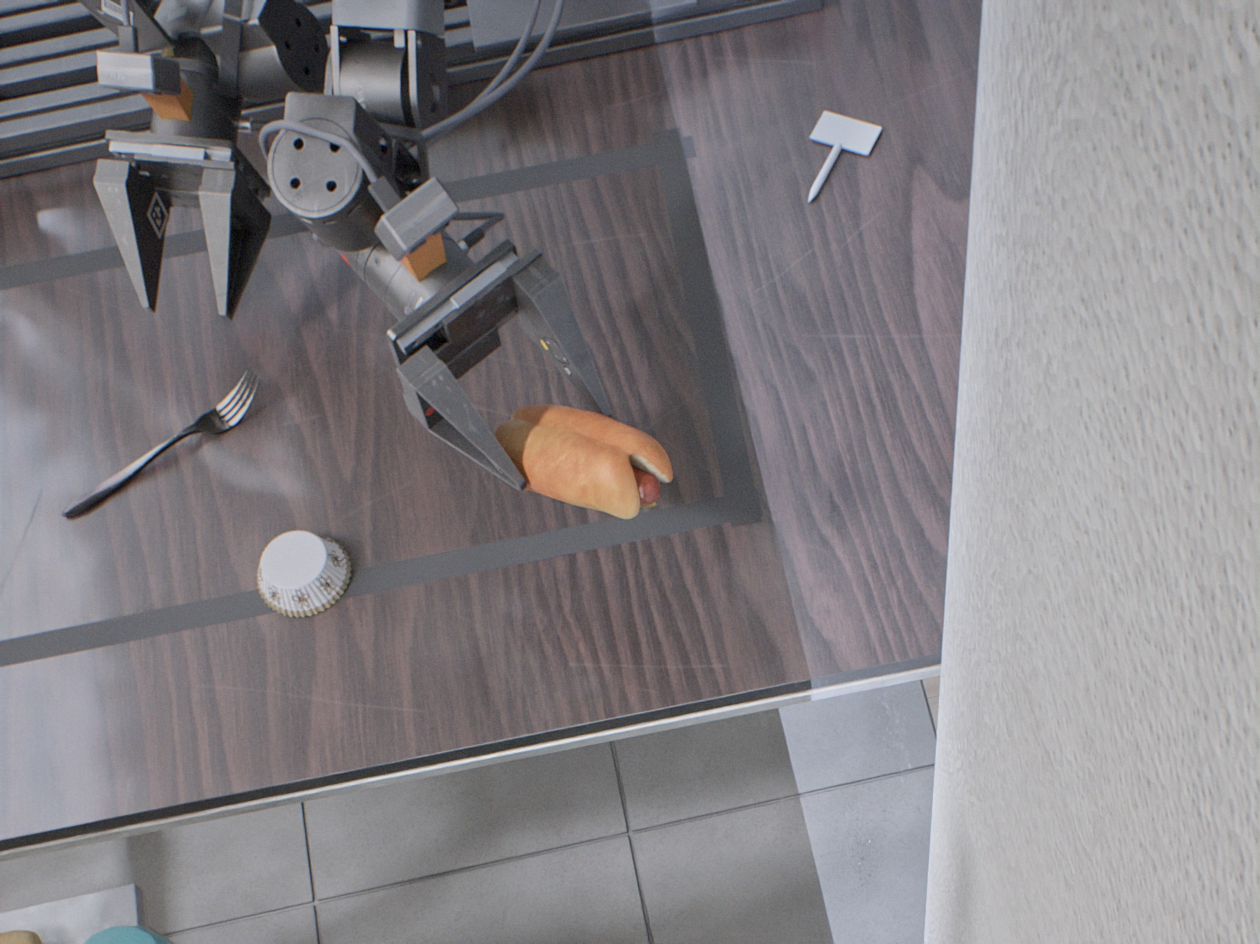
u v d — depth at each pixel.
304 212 0.921
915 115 1.284
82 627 1.189
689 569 1.165
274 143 0.919
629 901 1.885
